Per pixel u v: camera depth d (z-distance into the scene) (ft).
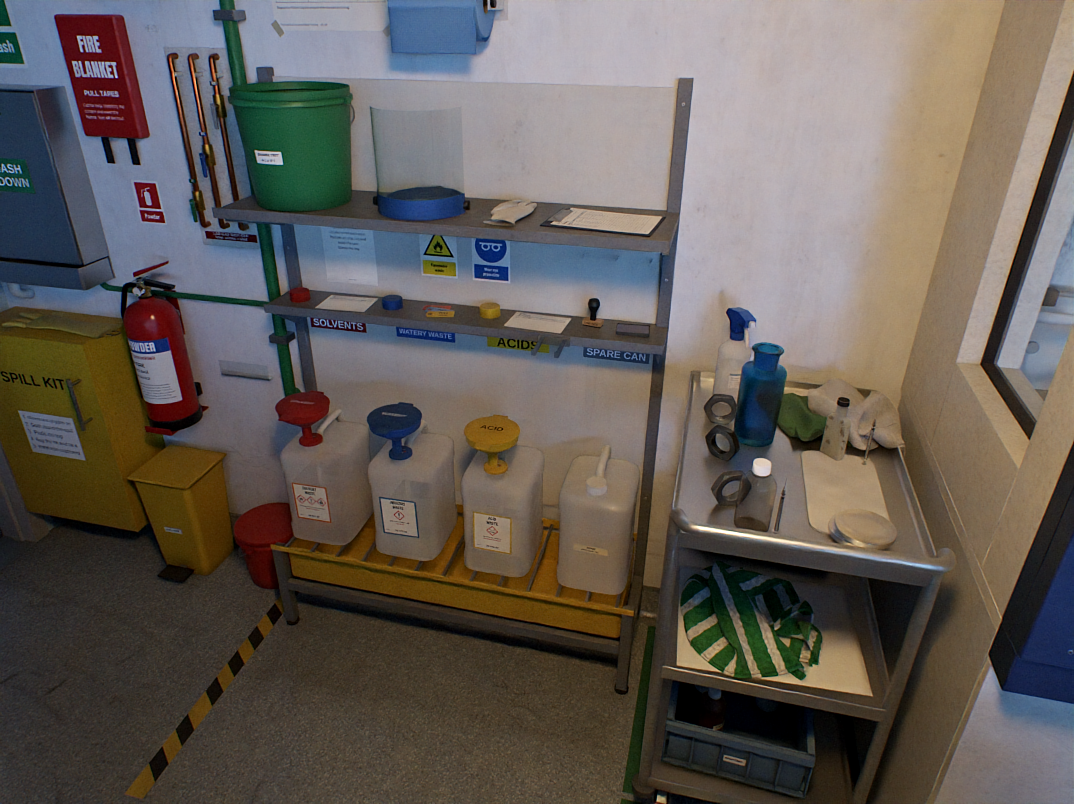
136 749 6.138
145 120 6.396
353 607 7.587
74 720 6.383
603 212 5.490
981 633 3.762
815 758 4.919
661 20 5.098
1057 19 3.772
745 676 4.666
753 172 5.390
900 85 4.919
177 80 6.077
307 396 6.530
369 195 6.002
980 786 3.985
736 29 5.010
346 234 6.378
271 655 7.026
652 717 4.883
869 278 5.521
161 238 6.947
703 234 5.680
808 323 5.787
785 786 5.130
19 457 7.857
